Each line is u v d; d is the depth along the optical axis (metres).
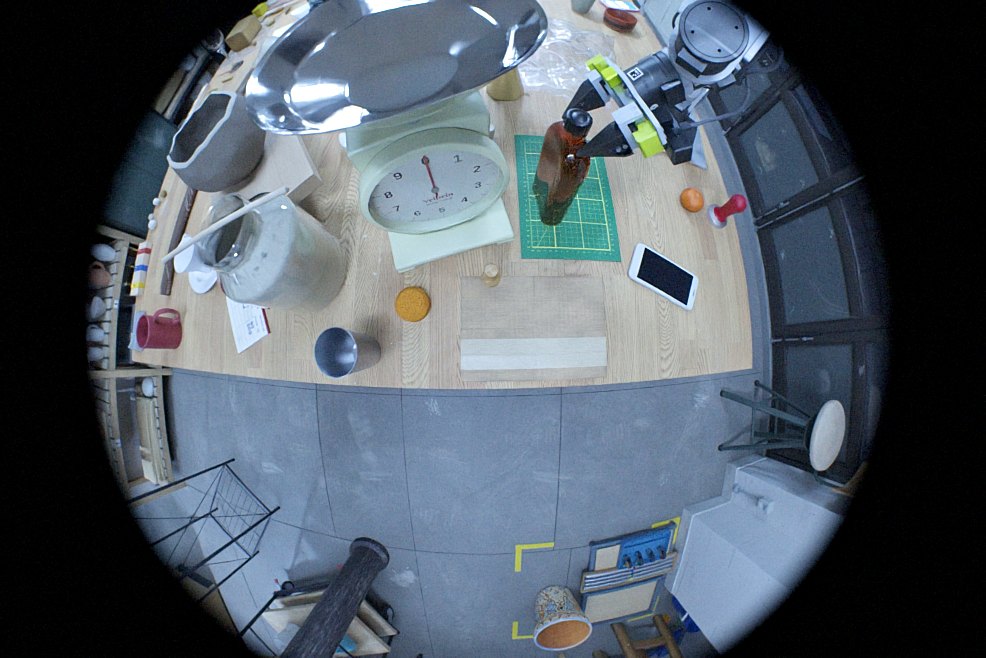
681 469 1.177
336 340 0.380
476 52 0.187
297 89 0.171
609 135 0.229
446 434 1.203
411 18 0.186
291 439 1.193
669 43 0.144
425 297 0.423
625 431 1.201
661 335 0.441
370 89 0.196
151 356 0.435
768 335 1.186
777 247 1.102
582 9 0.514
